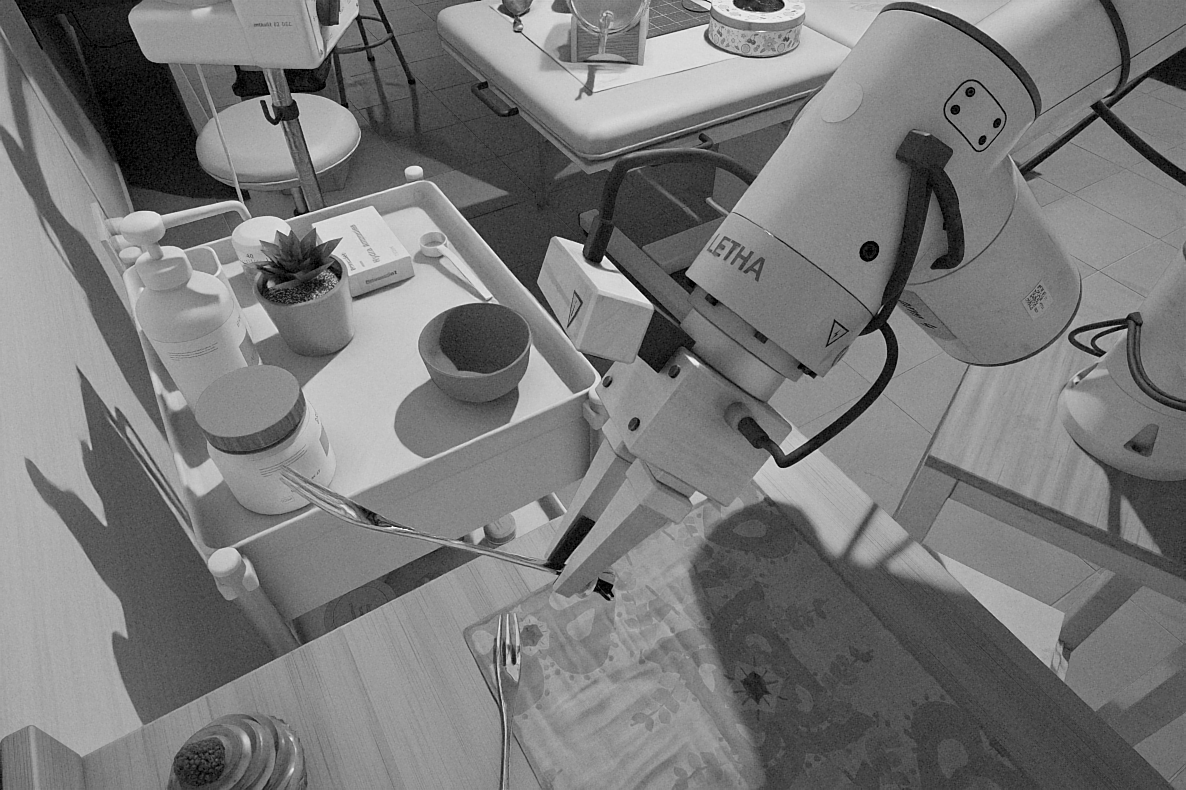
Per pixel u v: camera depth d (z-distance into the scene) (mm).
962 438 784
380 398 712
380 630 466
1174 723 1283
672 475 326
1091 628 1177
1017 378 845
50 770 376
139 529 805
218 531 610
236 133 1624
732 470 332
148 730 425
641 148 1389
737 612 474
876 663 451
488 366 735
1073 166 2554
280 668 450
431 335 703
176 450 633
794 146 308
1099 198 2417
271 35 942
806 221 296
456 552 975
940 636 464
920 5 286
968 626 468
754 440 296
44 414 667
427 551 713
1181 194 2433
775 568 495
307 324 710
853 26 1599
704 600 480
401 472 616
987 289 343
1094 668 1350
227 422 559
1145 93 2935
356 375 733
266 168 1564
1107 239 2261
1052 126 425
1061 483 744
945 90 280
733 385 320
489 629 466
